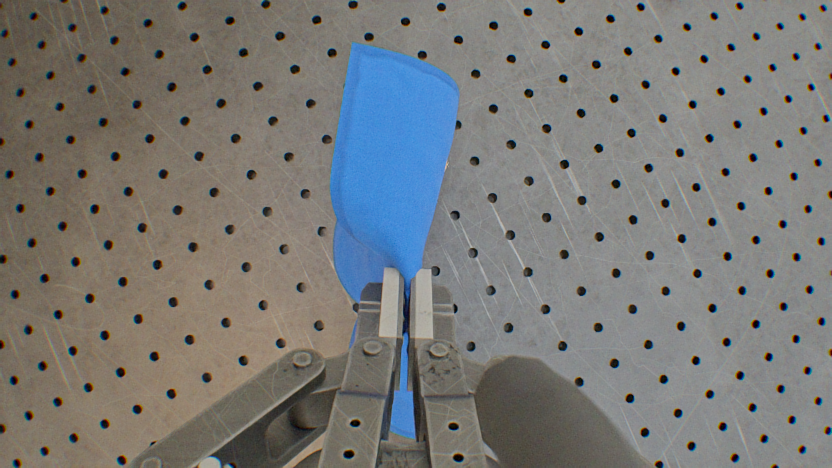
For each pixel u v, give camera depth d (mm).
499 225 369
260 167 363
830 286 380
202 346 352
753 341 373
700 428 366
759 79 389
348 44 373
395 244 195
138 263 354
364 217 197
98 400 345
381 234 196
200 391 350
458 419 138
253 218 361
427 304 184
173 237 357
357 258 278
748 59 390
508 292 366
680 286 373
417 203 204
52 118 357
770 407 370
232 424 137
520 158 374
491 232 369
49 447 340
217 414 140
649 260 373
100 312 350
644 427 364
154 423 346
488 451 357
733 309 374
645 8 388
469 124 373
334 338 358
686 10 390
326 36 373
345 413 137
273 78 368
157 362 350
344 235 303
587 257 371
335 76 371
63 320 348
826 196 386
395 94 212
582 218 373
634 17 387
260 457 146
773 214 382
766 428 369
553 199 373
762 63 391
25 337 345
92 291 350
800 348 375
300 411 158
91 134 358
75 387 345
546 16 383
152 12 367
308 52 371
